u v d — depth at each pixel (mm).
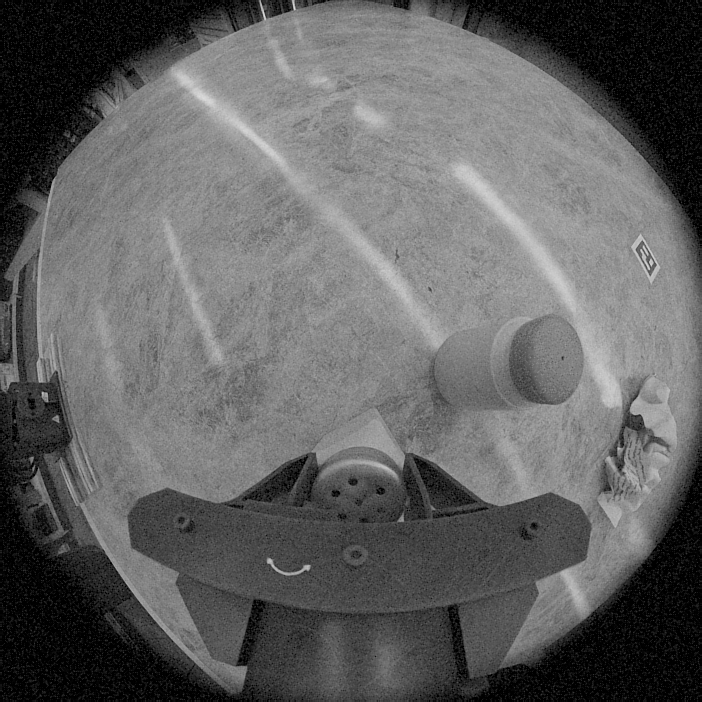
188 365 204
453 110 219
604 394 169
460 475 177
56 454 185
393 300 196
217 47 327
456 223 199
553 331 79
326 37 279
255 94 253
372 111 225
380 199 207
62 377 216
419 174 208
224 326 205
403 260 199
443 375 168
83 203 272
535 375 79
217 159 233
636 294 174
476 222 198
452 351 158
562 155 201
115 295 225
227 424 196
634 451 133
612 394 168
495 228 196
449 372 157
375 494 91
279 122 234
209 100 266
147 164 255
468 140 211
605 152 198
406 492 92
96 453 206
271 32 311
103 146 303
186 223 223
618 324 174
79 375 220
